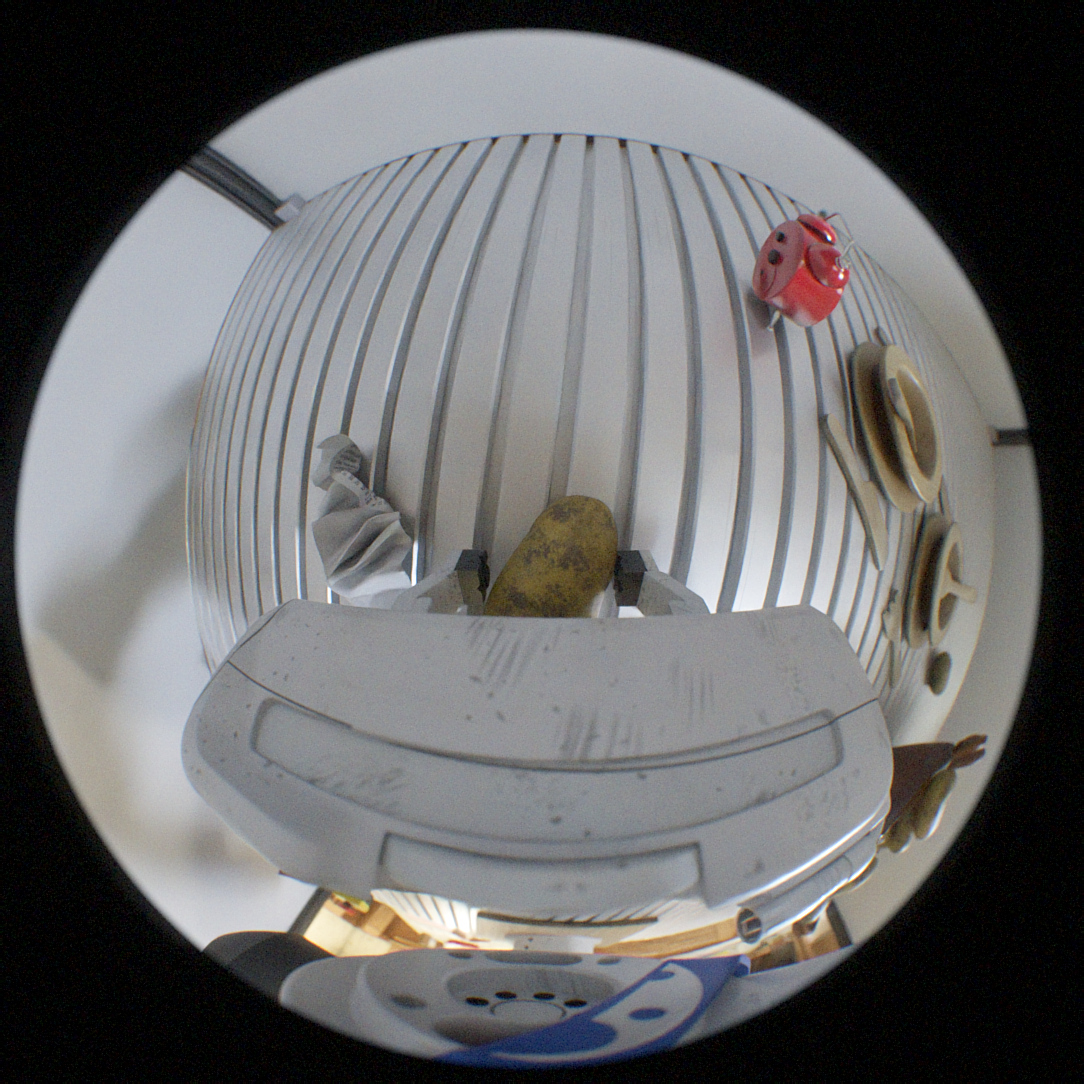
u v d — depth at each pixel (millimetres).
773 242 61
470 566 111
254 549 164
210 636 193
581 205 112
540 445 130
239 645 57
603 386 122
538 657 64
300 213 118
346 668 60
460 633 71
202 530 176
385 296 126
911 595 94
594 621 74
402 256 121
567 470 141
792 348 102
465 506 137
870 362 78
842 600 116
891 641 106
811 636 57
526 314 121
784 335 102
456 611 114
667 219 97
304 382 140
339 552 137
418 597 95
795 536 118
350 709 51
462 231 114
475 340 126
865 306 72
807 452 111
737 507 132
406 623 74
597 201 100
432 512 152
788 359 104
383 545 129
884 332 68
